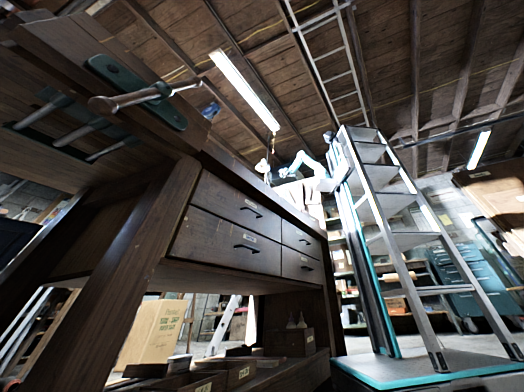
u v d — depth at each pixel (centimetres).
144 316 196.1
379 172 147.2
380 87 257.0
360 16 192.8
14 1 136.6
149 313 196.7
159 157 69.1
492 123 266.2
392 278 284.0
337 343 120.9
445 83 257.6
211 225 65.3
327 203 471.9
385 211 142.2
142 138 51.3
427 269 280.2
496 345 169.9
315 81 244.9
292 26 186.7
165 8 179.3
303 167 390.8
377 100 272.9
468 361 75.9
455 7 191.3
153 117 46.7
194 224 59.5
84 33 39.3
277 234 102.3
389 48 218.3
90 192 79.7
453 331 261.8
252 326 134.3
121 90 41.4
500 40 218.3
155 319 191.1
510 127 331.8
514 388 64.7
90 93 42.2
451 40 215.7
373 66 233.8
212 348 175.0
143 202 53.8
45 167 69.9
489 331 242.2
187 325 410.4
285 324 138.1
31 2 142.5
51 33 34.2
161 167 64.7
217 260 62.3
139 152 66.5
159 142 53.1
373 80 248.3
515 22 204.7
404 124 312.5
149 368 70.4
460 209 353.4
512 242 124.4
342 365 83.7
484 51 227.1
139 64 48.6
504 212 133.7
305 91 255.4
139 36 195.7
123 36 194.9
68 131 57.7
